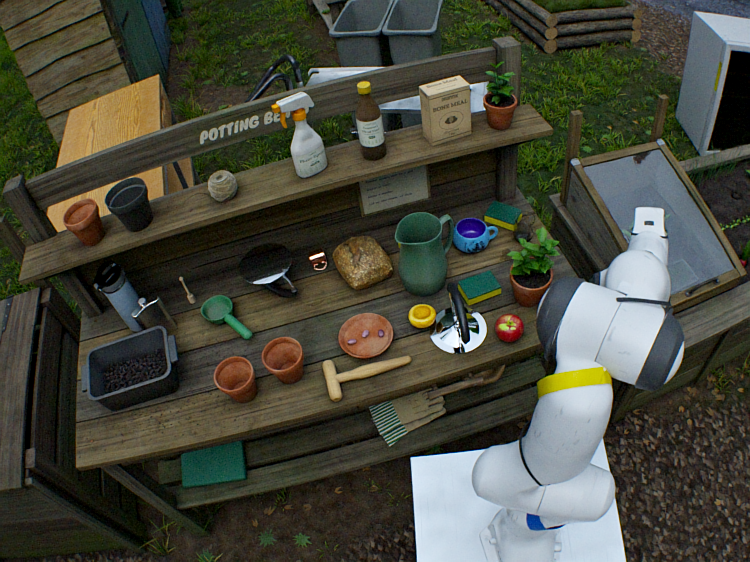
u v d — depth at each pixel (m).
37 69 2.985
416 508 1.198
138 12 3.691
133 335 1.478
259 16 5.275
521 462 0.798
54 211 1.891
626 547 1.720
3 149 4.383
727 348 1.995
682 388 2.107
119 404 1.411
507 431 2.140
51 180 1.320
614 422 2.075
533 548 0.997
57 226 1.825
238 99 4.125
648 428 2.024
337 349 1.487
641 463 1.932
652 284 0.705
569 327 0.695
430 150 1.408
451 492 1.212
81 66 3.093
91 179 1.359
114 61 3.145
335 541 1.932
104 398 1.364
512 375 1.940
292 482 1.784
